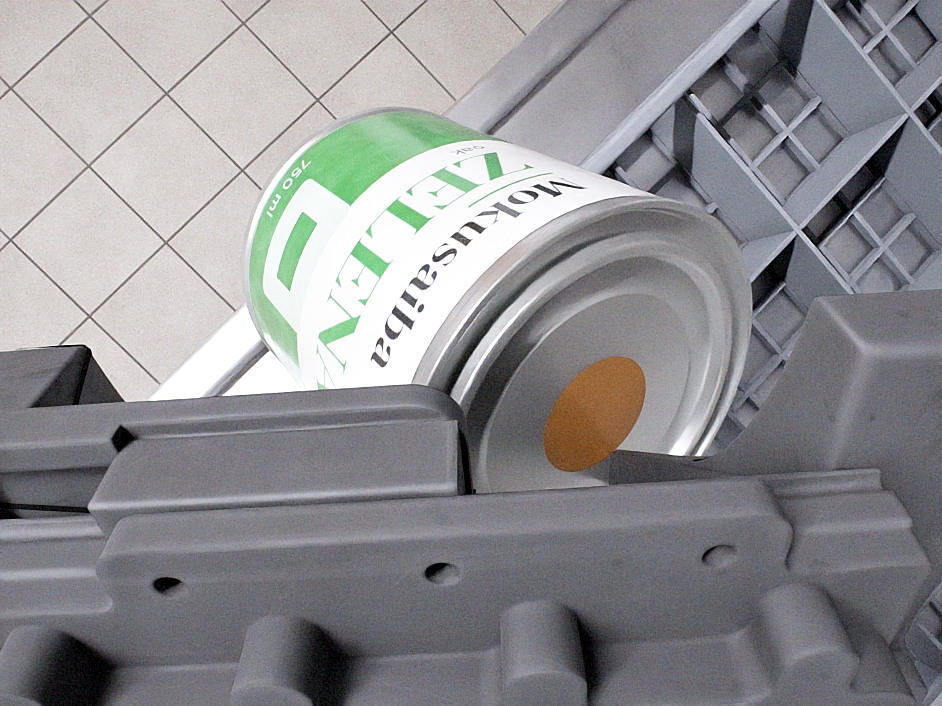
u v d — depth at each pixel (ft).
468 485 0.205
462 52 4.374
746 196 1.486
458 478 0.175
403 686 0.174
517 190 0.486
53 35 4.019
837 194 1.658
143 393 4.182
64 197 4.068
